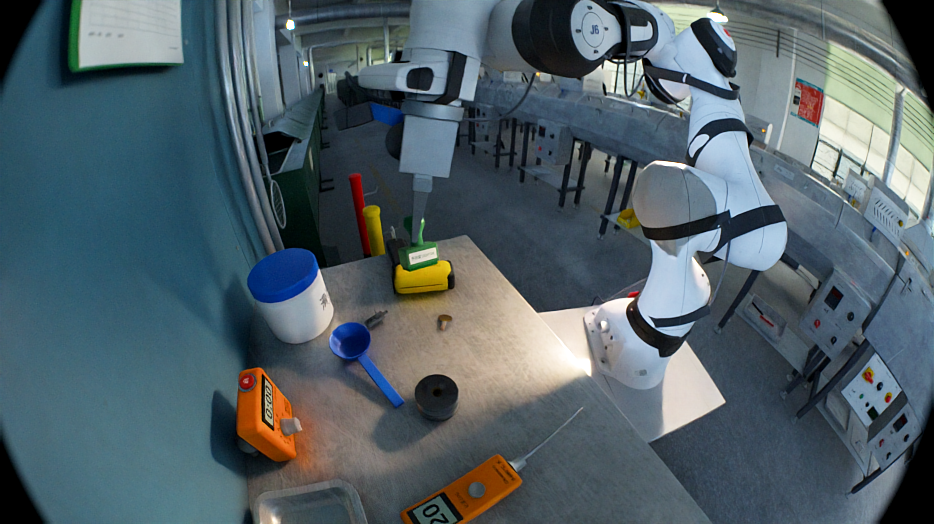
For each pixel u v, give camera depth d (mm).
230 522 143
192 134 273
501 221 2477
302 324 369
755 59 2575
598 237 2283
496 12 243
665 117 1410
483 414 315
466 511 207
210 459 171
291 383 332
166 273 199
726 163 303
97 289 97
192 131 273
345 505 215
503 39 249
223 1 233
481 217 2530
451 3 214
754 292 1680
